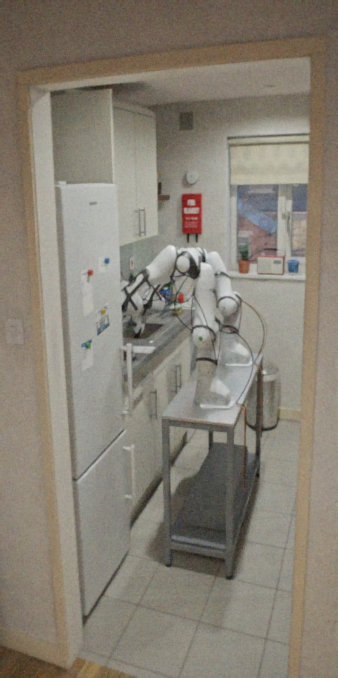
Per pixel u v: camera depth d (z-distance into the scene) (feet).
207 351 9.176
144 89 12.154
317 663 6.103
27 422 6.911
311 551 5.842
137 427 10.354
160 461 11.751
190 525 9.794
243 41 5.017
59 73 5.708
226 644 7.901
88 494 8.146
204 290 8.848
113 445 8.942
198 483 10.484
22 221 6.316
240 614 8.453
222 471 10.885
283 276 14.449
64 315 7.297
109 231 8.358
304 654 6.140
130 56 5.392
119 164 10.797
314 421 5.532
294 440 14.038
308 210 5.080
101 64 5.519
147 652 7.807
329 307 5.242
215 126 14.312
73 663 7.645
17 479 7.179
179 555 9.872
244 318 15.124
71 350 7.424
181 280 15.574
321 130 4.888
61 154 8.841
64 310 7.281
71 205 7.202
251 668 7.479
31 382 6.753
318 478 5.642
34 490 7.109
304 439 5.560
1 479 7.287
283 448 13.649
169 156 14.942
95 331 8.091
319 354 5.372
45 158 6.305
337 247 5.098
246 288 14.926
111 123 8.420
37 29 5.747
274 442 13.976
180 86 11.898
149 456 11.074
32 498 7.152
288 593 8.849
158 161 15.087
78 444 7.761
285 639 7.941
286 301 14.595
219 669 7.486
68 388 7.521
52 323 6.671
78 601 7.717
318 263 5.147
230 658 7.658
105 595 8.943
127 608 8.652
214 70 5.410
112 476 8.962
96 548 8.509
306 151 13.810
